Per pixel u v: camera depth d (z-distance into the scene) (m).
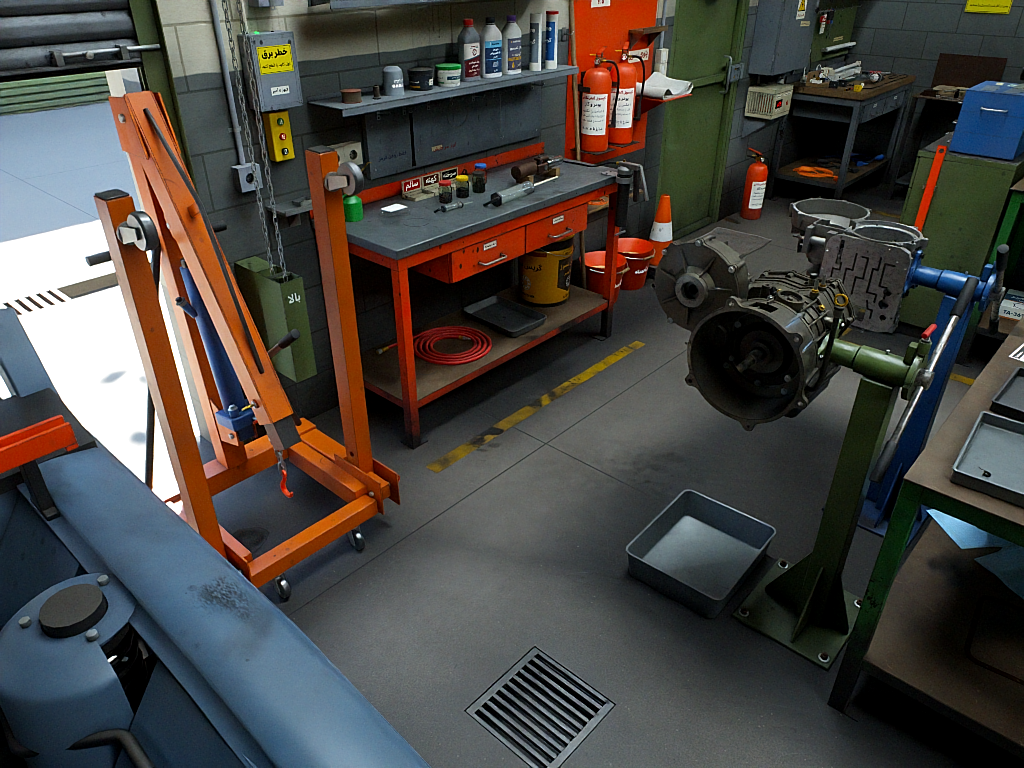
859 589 2.436
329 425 3.272
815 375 1.995
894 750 1.952
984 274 2.246
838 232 2.427
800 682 2.131
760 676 2.149
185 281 2.274
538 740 2.106
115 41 2.175
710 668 2.173
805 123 6.198
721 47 4.881
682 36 4.505
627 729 2.006
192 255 2.154
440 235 2.784
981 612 2.067
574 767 1.914
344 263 2.249
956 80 5.830
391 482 2.626
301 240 2.960
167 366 1.940
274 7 2.481
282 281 2.753
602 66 3.968
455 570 2.515
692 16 4.510
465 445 3.137
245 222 2.753
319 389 3.296
